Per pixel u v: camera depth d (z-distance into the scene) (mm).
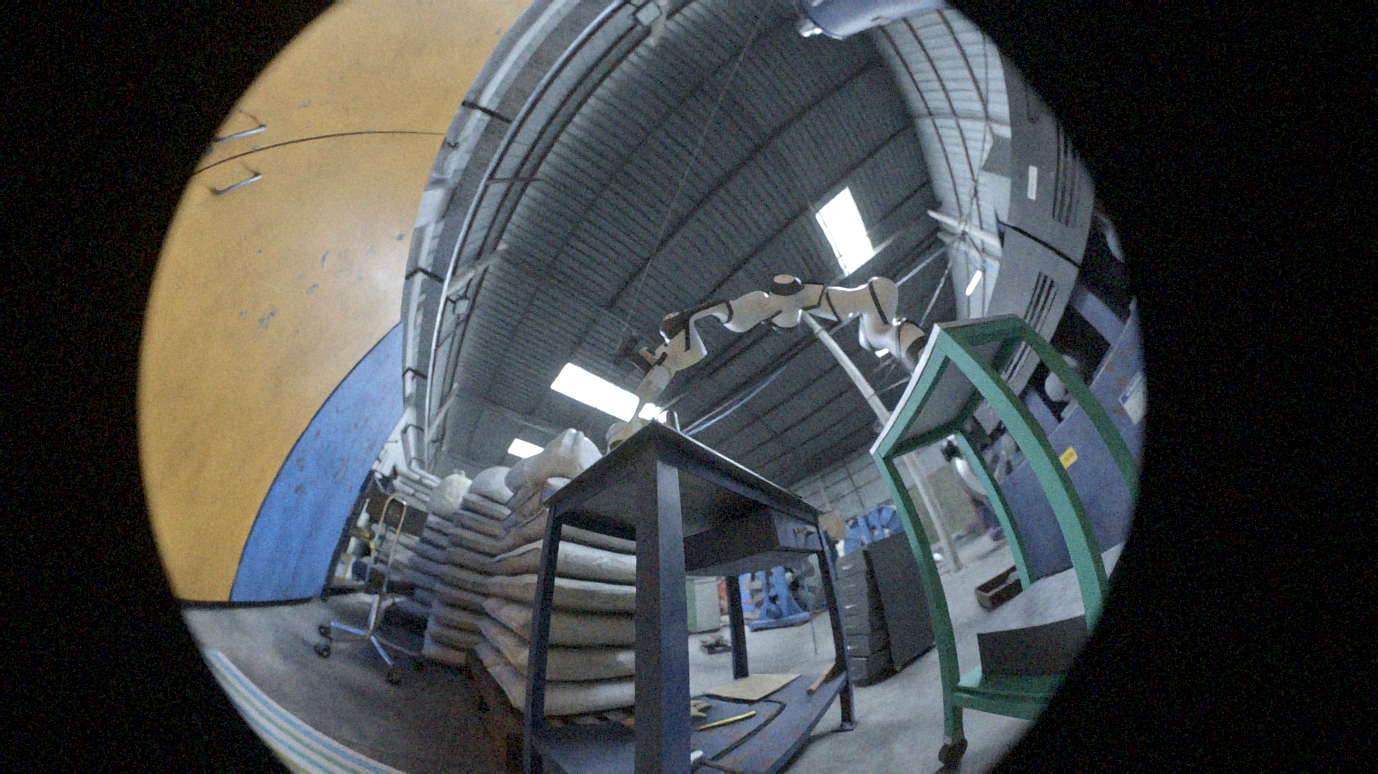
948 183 1926
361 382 916
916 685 269
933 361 291
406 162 440
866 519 3808
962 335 229
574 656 608
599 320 5590
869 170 2779
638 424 574
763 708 374
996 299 423
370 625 538
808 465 10191
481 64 313
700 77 1974
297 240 224
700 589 4336
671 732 153
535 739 247
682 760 127
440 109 370
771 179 3386
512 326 5565
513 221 3795
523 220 3806
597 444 9640
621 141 2956
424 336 2294
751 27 1137
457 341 5052
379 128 239
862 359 6516
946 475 3524
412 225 724
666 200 3796
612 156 3134
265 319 217
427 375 2712
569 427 8717
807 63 1456
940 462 6094
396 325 1079
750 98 2242
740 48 1514
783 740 207
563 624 664
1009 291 336
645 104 2449
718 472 528
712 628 3896
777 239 4312
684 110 2528
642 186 3592
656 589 281
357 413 964
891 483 454
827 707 285
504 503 1556
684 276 4986
